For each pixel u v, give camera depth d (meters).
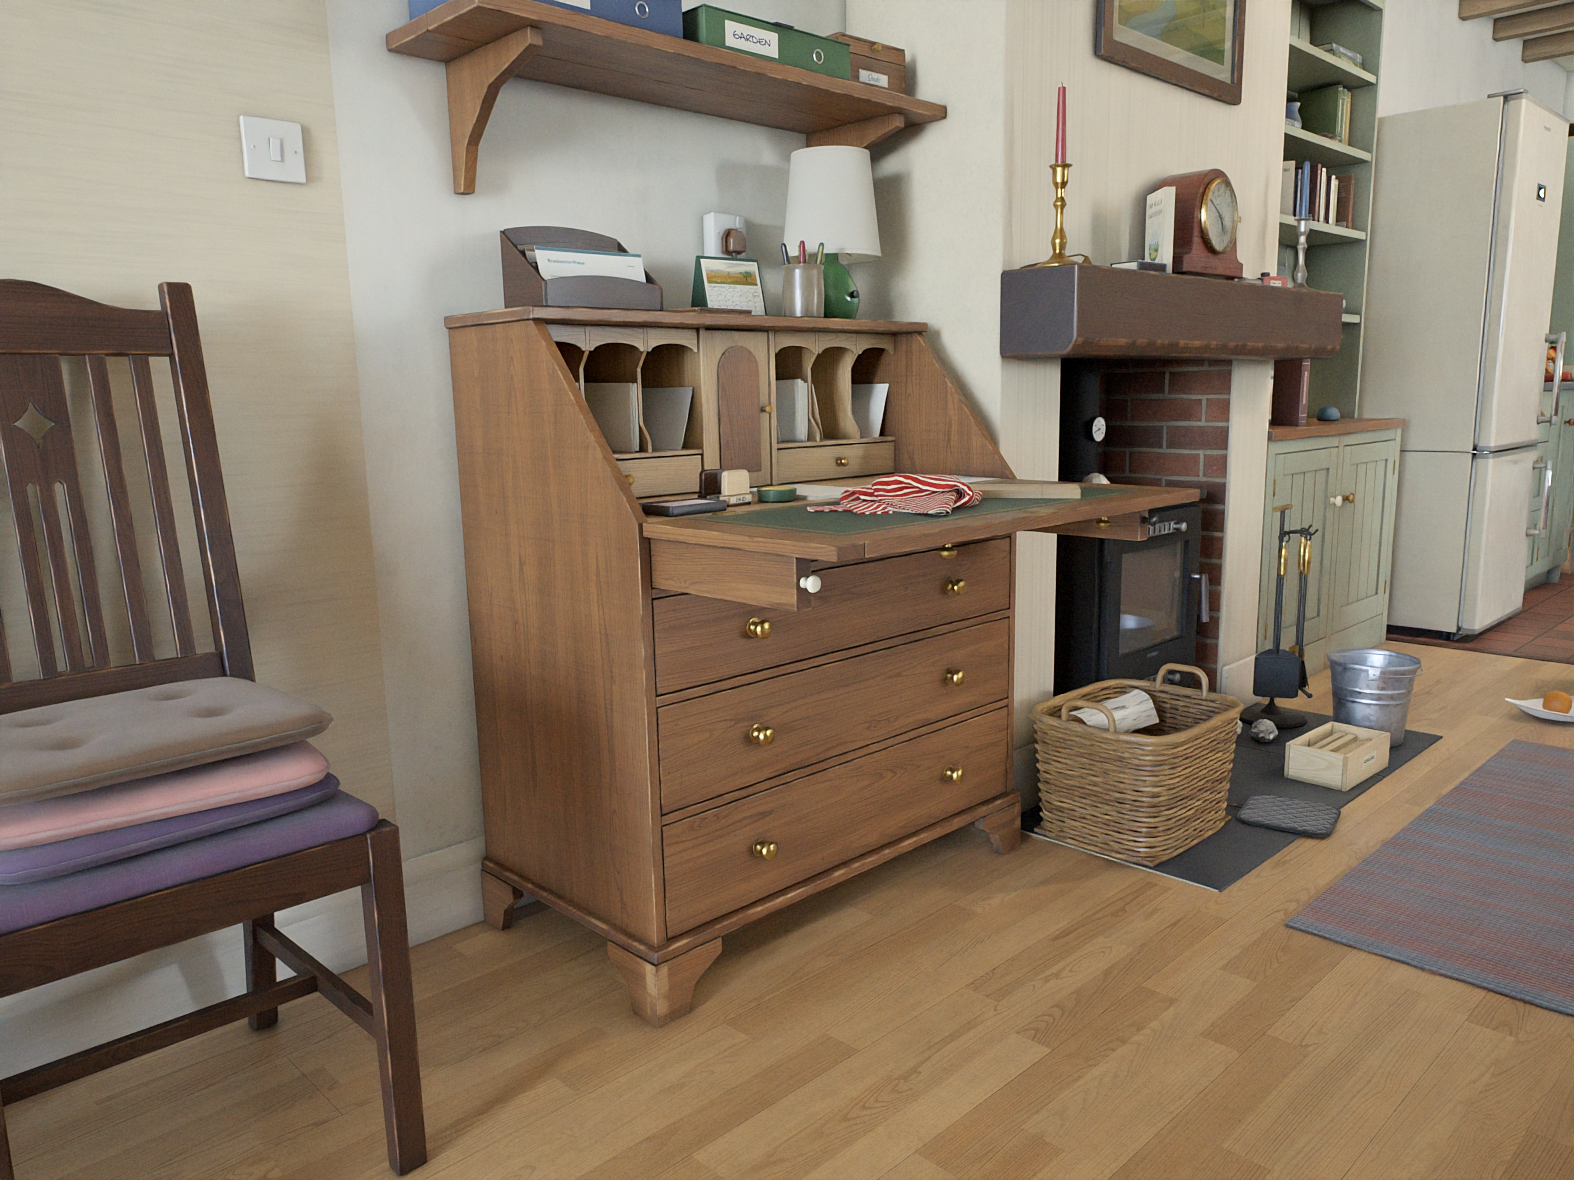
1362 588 3.919
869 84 2.236
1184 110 2.698
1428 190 3.945
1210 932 1.969
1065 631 2.750
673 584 1.584
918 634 2.056
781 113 2.235
